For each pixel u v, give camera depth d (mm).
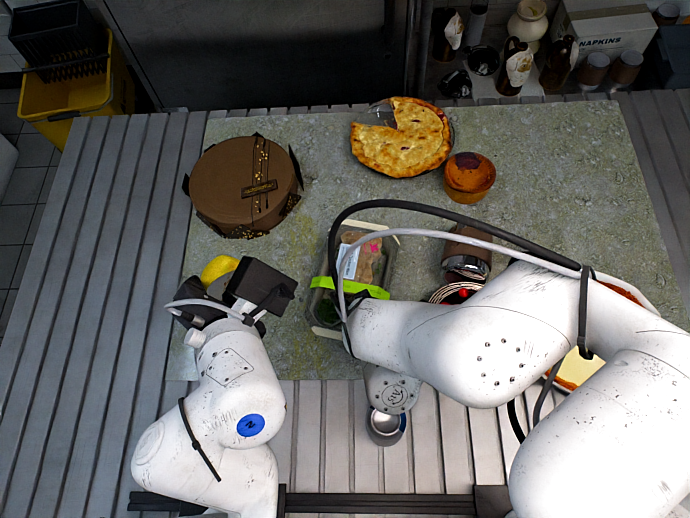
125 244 1089
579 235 1017
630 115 1144
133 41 1224
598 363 870
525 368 369
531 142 1130
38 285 1060
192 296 565
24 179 2170
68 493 869
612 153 1100
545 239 1018
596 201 1049
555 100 1180
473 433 863
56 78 2156
